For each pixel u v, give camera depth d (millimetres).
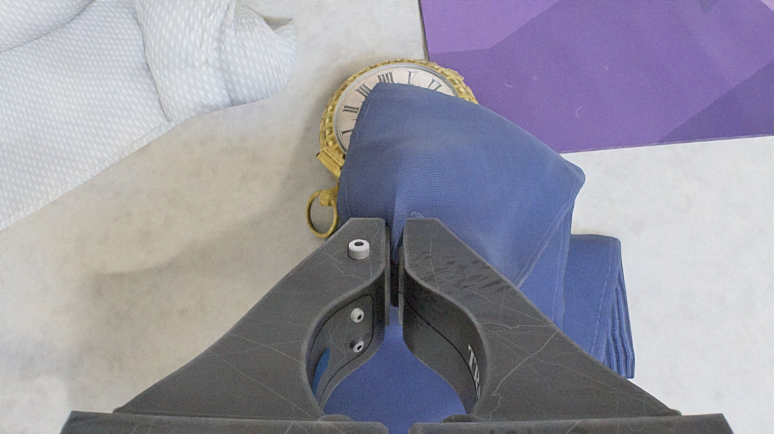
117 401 176
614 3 220
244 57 184
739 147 202
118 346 182
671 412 70
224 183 201
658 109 204
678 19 217
